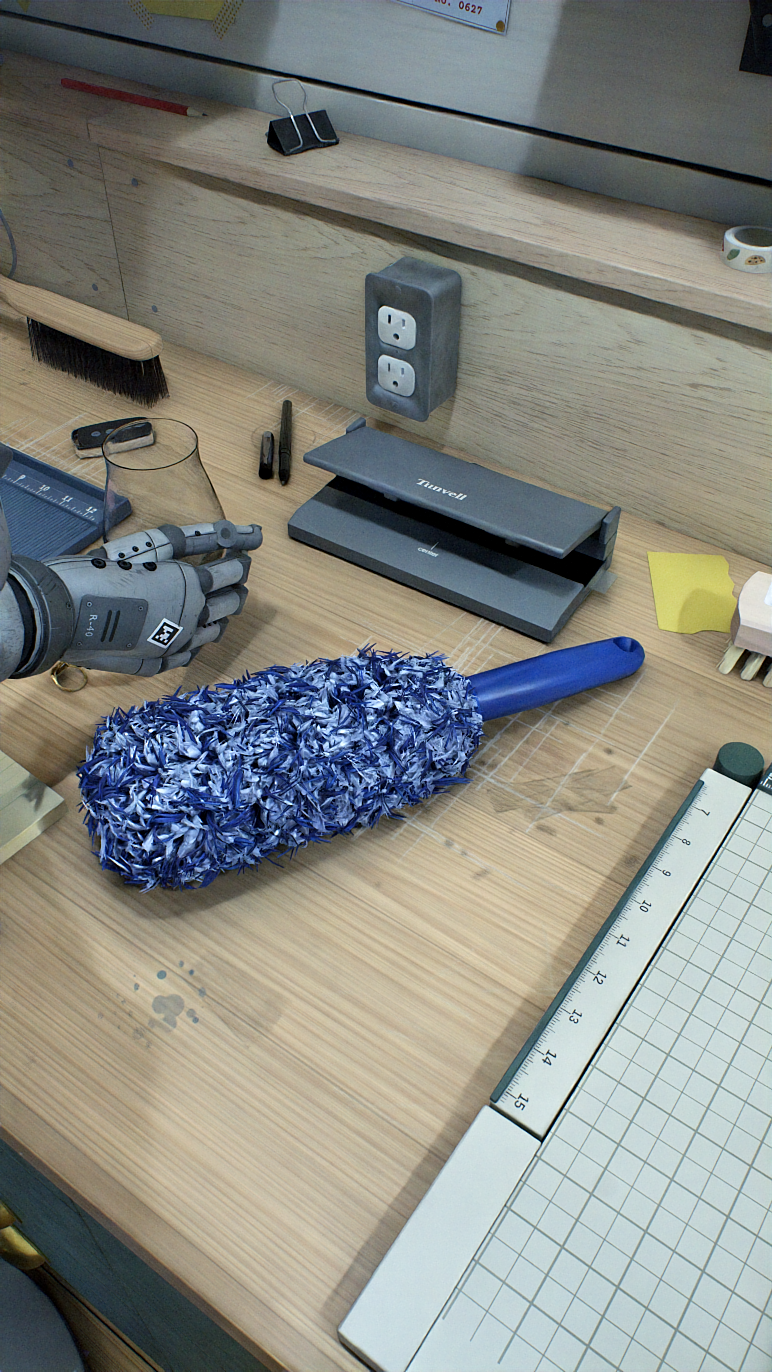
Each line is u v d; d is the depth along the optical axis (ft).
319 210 2.669
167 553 1.983
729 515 2.502
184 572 1.982
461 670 2.261
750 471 2.402
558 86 2.466
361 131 2.838
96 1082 1.613
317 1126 1.567
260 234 2.828
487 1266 1.386
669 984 1.679
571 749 2.102
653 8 2.253
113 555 1.917
